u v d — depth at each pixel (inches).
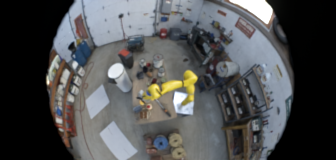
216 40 75.53
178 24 113.07
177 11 89.17
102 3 35.52
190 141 52.35
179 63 95.57
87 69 68.91
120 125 50.20
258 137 17.10
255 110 33.60
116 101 60.20
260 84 26.80
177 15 97.13
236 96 54.26
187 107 46.36
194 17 102.37
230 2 34.68
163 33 111.54
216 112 69.13
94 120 43.50
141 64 45.79
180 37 124.04
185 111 44.87
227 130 51.22
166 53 101.86
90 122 40.31
